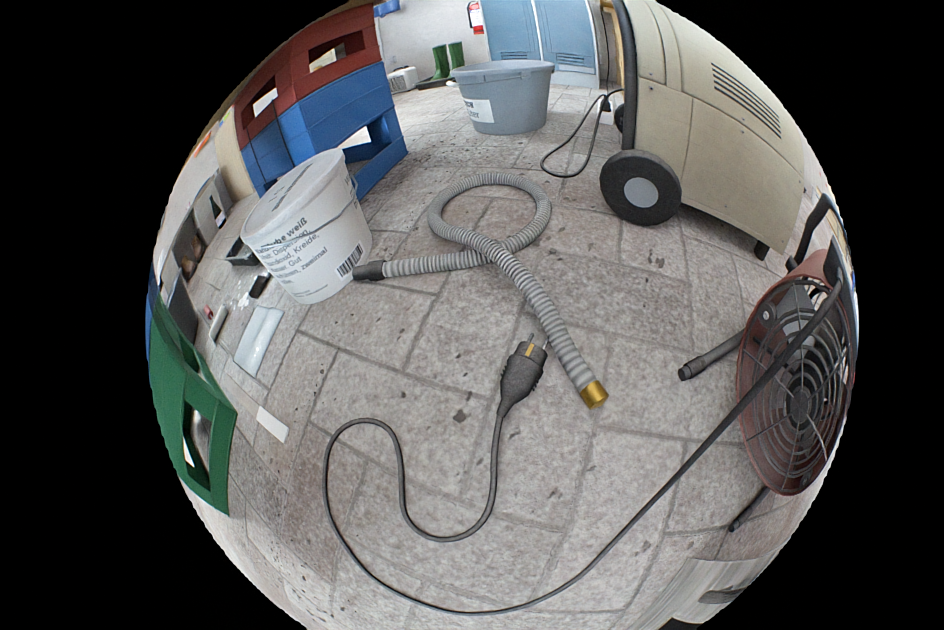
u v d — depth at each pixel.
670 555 0.209
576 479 0.288
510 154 0.650
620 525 0.250
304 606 0.129
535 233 0.458
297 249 0.354
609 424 0.316
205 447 0.301
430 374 0.372
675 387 0.325
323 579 0.205
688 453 0.279
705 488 0.248
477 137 0.735
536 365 0.325
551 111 0.840
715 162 0.314
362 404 0.357
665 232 0.466
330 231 0.386
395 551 0.252
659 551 0.218
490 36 0.925
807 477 0.068
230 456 0.304
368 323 0.424
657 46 0.176
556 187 0.553
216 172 0.707
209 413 0.266
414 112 1.031
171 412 0.116
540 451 0.310
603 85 1.191
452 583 0.228
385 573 0.232
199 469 0.223
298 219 0.322
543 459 0.305
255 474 0.294
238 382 0.392
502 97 0.600
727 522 0.206
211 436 0.257
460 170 0.628
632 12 0.114
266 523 0.243
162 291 0.336
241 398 0.368
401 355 0.390
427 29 1.128
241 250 0.663
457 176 0.613
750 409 0.232
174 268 0.551
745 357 0.230
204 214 0.769
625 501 0.265
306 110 0.333
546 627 0.177
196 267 0.827
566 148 0.653
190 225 0.732
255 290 0.501
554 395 0.342
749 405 0.233
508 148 0.671
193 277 0.796
